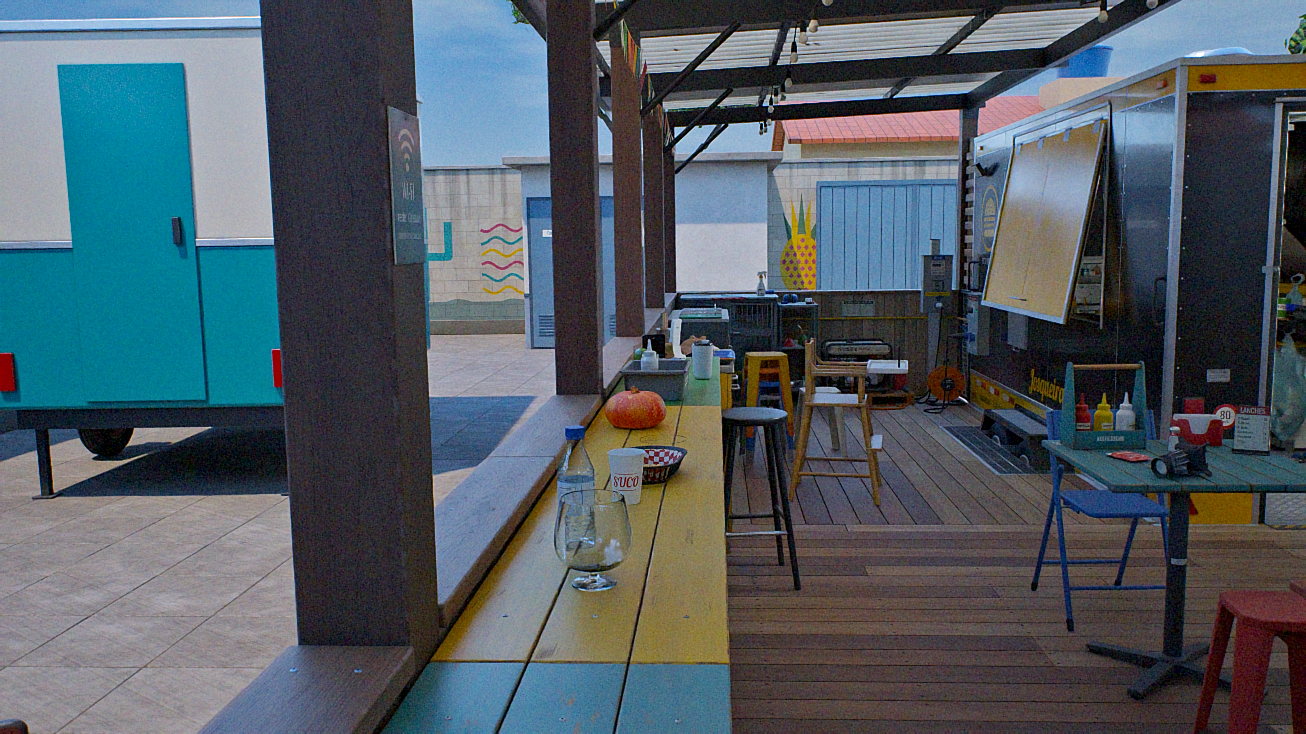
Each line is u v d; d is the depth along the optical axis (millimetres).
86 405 6032
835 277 16708
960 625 3991
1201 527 5271
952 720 3210
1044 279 6655
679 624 1451
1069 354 6683
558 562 1740
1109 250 5991
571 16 3180
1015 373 7893
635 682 1262
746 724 3201
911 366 9786
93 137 5821
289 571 4783
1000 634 3894
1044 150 7098
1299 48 13086
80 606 4356
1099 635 3870
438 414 9156
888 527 5357
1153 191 5383
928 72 7305
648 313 7028
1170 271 5181
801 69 7350
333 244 1205
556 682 1265
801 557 4875
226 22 5742
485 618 1485
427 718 1174
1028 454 6878
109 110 5803
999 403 8347
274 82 1186
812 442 7631
